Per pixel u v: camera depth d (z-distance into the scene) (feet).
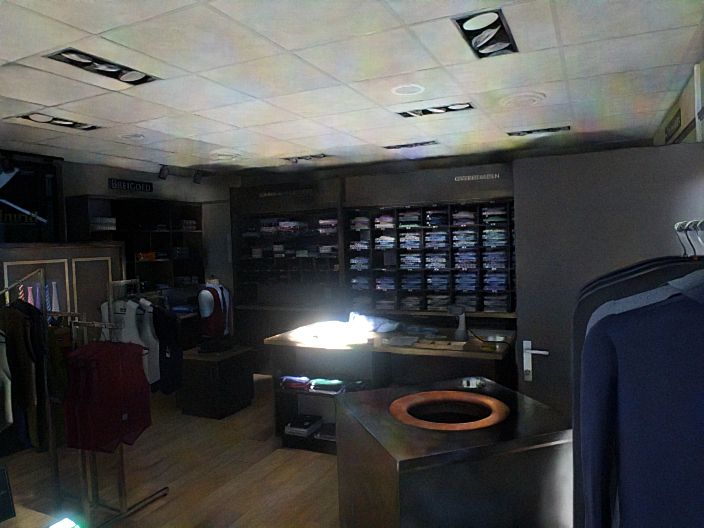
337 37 7.532
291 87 9.912
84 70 8.459
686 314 2.663
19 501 11.108
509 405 7.690
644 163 8.428
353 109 11.758
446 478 6.124
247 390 17.337
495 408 7.548
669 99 11.562
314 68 8.846
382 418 7.333
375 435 6.696
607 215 8.728
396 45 7.924
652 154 8.367
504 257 17.331
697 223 4.026
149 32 7.075
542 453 6.538
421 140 15.750
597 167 8.761
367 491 7.091
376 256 19.815
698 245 8.132
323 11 6.652
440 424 6.974
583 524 4.254
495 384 8.822
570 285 9.059
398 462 5.906
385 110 11.918
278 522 10.089
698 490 2.673
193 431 15.246
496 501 6.348
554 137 15.867
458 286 18.079
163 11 6.452
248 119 12.351
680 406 2.688
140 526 10.040
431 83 9.953
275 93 10.275
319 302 21.848
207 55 8.049
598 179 8.764
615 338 2.821
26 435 10.362
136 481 12.022
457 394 8.303
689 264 3.876
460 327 12.407
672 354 2.691
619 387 2.825
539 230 9.254
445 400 8.298
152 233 21.940
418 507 6.022
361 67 8.895
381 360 12.894
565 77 9.753
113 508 10.492
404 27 7.230
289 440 13.823
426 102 11.337
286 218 22.345
